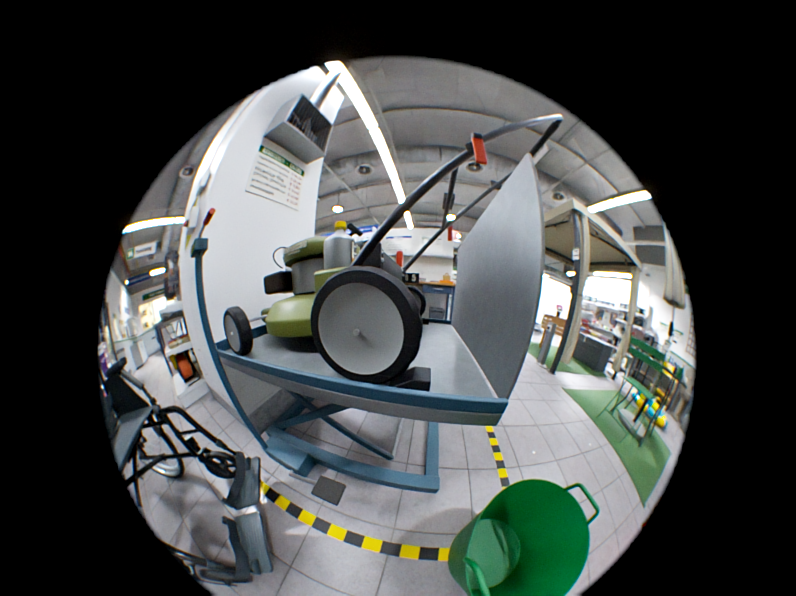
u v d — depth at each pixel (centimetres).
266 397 69.0
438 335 58.9
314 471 52.1
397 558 23.2
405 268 61.6
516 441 64.9
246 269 45.7
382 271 18.6
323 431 74.5
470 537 16.1
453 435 75.2
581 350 169.3
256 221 39.2
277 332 36.2
